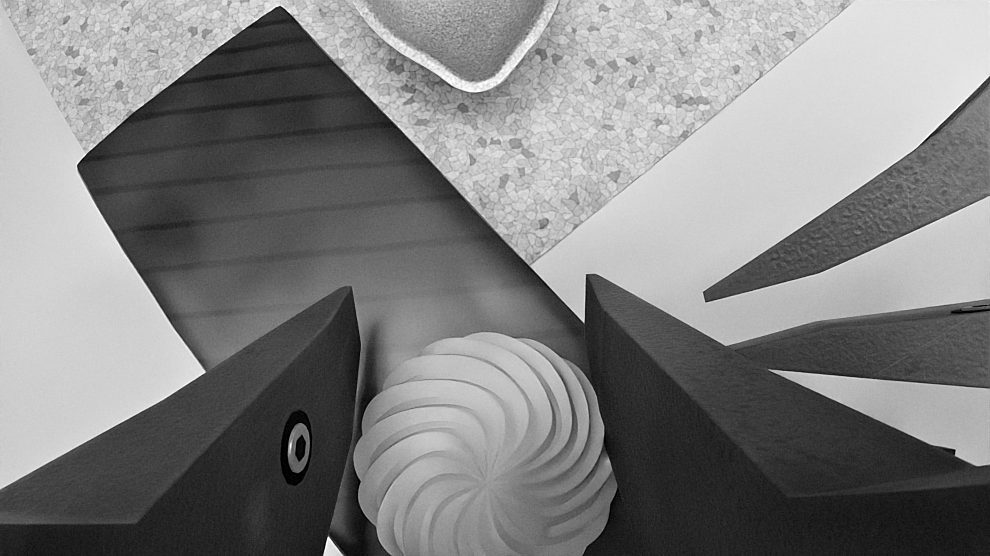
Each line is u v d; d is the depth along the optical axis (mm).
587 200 222
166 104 121
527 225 220
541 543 82
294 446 71
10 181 220
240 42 125
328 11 229
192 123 120
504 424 82
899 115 232
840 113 231
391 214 114
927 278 224
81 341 213
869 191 78
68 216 219
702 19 232
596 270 221
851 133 230
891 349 77
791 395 58
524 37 194
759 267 85
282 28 126
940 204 73
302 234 113
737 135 229
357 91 121
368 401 105
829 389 217
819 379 218
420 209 114
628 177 223
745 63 230
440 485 80
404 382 96
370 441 90
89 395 211
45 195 220
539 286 110
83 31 227
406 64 227
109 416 210
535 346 97
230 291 110
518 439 80
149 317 215
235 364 72
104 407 210
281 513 69
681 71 229
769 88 232
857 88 233
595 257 222
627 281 221
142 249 112
